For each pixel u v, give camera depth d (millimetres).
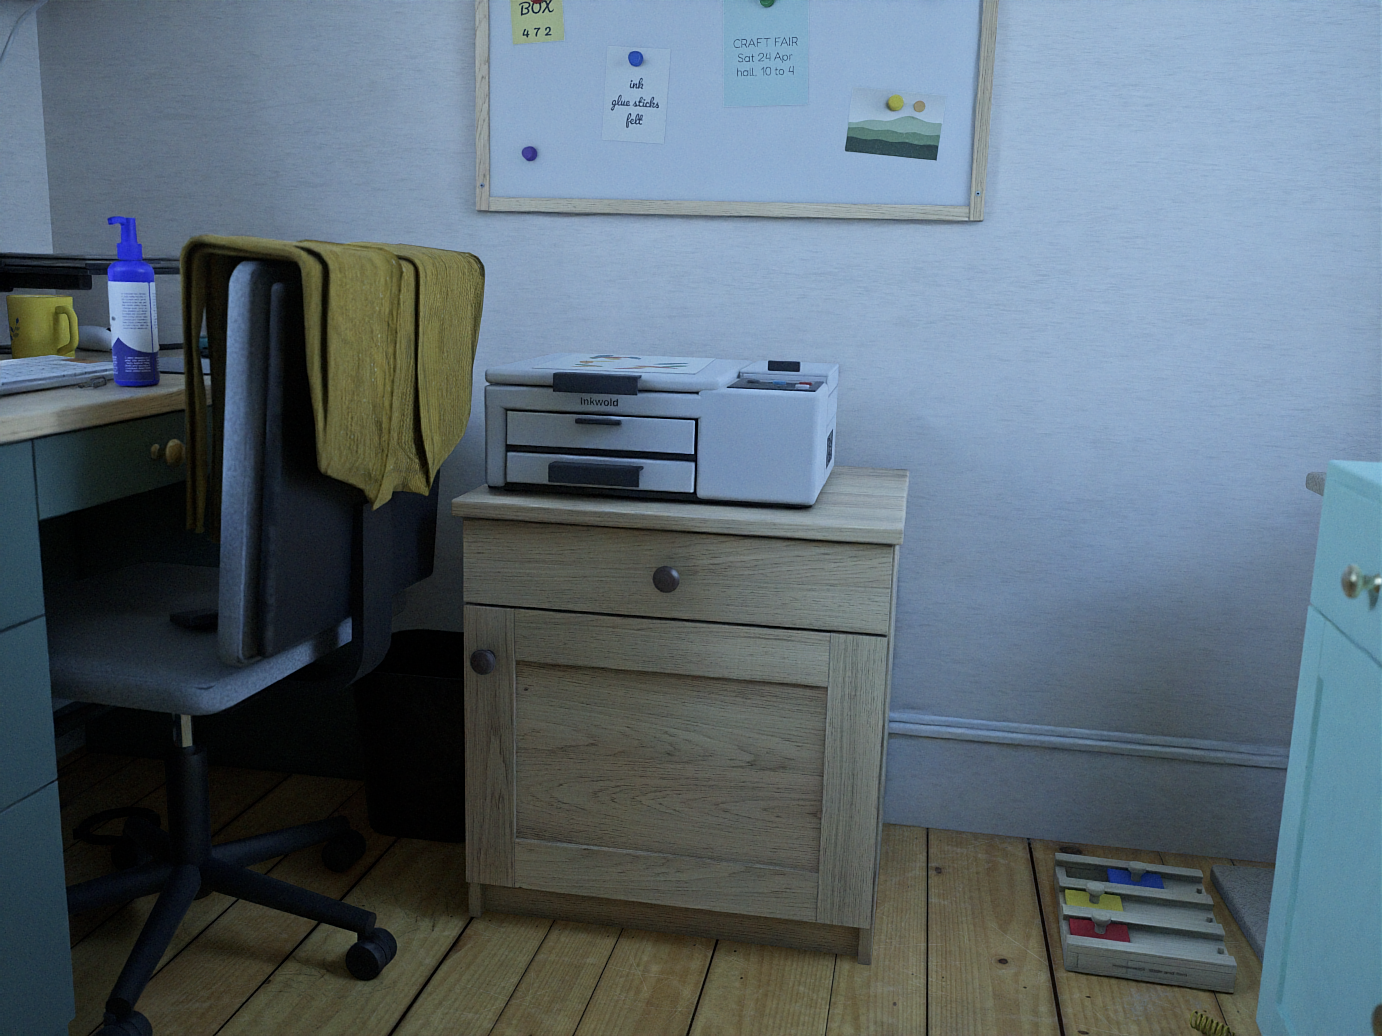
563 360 1785
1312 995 1282
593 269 2032
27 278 1953
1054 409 1943
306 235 2109
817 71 1903
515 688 1672
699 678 1625
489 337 2085
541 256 2043
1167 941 1695
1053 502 1969
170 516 2183
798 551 1562
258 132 2091
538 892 1762
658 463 1623
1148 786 2009
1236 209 1843
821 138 1920
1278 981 1375
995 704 2047
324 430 1301
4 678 1244
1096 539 1968
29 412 1243
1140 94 1837
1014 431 1960
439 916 1766
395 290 1408
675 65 1939
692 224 1990
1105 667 2003
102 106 2132
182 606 1614
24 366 1499
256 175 2105
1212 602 1954
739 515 1570
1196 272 1869
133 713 2271
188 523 1353
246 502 1309
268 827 2025
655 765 1659
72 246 2190
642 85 1953
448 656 2154
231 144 2103
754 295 1993
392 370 1426
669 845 1677
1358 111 1790
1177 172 1848
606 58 1956
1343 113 1794
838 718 1593
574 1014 1546
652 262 2013
